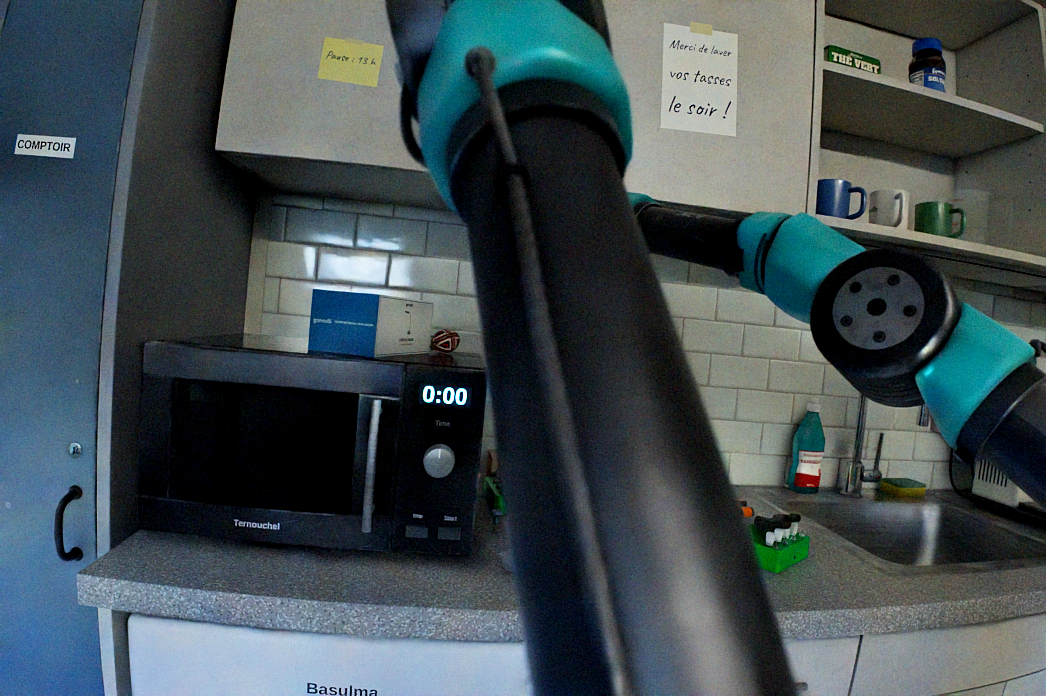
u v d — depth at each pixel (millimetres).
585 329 161
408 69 261
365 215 1201
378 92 899
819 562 867
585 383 152
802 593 749
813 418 1277
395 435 741
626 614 121
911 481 1333
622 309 166
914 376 394
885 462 1374
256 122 877
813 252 473
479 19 234
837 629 704
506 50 217
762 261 519
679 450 143
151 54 705
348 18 888
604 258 176
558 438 139
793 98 985
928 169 1332
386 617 632
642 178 956
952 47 1322
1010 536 1062
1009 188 1174
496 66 214
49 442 697
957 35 1262
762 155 981
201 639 628
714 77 965
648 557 126
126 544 683
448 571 737
